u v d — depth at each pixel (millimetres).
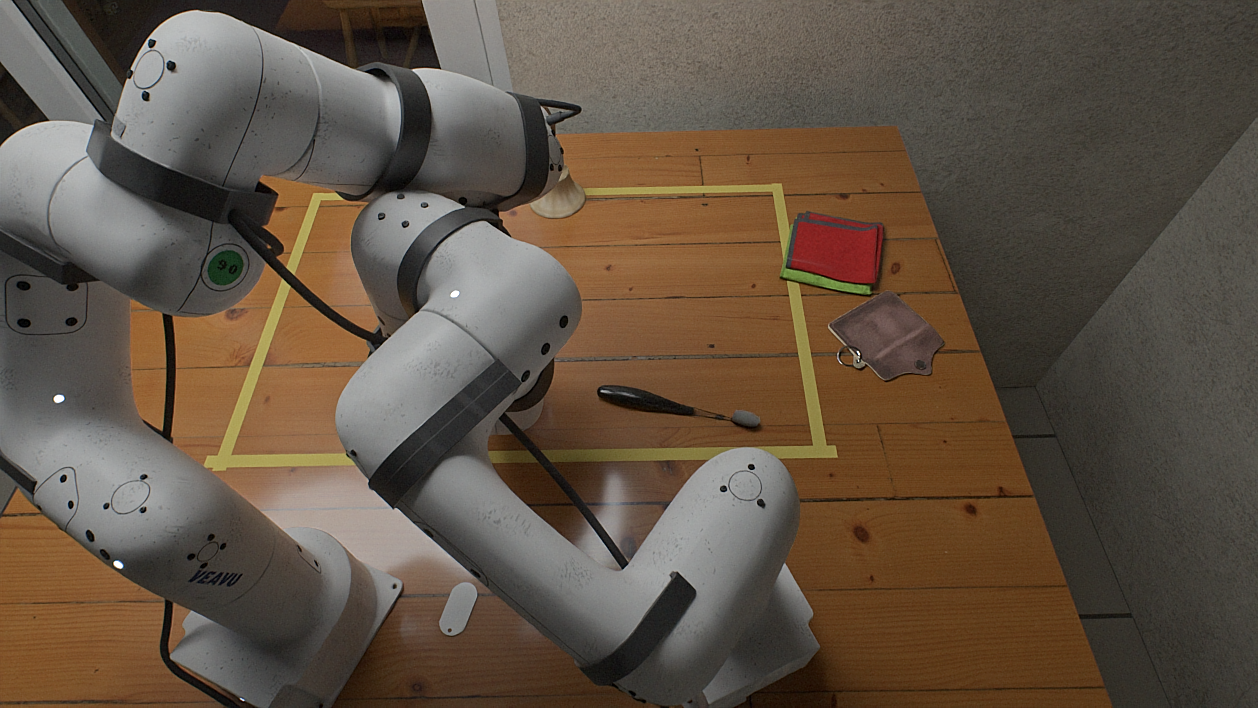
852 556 683
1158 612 1430
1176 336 1361
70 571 692
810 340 841
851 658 628
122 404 494
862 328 839
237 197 361
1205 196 1281
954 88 1114
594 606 365
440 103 438
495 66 1159
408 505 369
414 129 427
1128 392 1500
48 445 452
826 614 651
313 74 389
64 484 440
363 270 443
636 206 988
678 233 954
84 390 467
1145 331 1444
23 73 1155
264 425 787
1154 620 1442
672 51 1053
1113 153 1227
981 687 612
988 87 1114
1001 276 1491
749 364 822
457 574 681
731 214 974
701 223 964
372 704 614
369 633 644
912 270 904
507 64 1157
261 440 775
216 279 373
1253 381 1191
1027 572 670
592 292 894
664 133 1085
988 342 1690
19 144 383
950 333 842
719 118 1152
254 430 783
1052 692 608
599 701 612
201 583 461
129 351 498
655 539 420
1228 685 1260
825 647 634
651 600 382
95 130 364
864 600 658
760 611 554
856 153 1046
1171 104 1146
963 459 743
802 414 780
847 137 1069
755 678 551
